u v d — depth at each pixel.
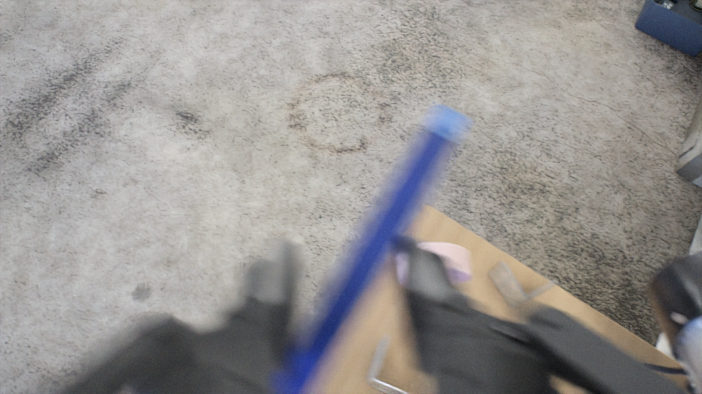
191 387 0.109
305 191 1.439
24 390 1.147
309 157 1.489
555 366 0.098
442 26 1.773
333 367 0.470
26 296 1.241
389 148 1.527
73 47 1.594
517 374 0.108
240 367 0.088
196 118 1.515
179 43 1.637
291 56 1.653
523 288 0.521
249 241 1.357
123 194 1.386
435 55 1.710
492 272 0.515
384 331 0.489
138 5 1.695
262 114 1.542
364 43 1.706
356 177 1.473
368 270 0.133
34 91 1.508
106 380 0.094
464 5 1.830
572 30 1.823
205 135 1.492
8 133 1.438
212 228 1.365
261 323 0.110
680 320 0.377
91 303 1.248
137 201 1.380
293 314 0.141
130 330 0.109
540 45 1.775
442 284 0.133
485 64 1.712
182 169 1.435
